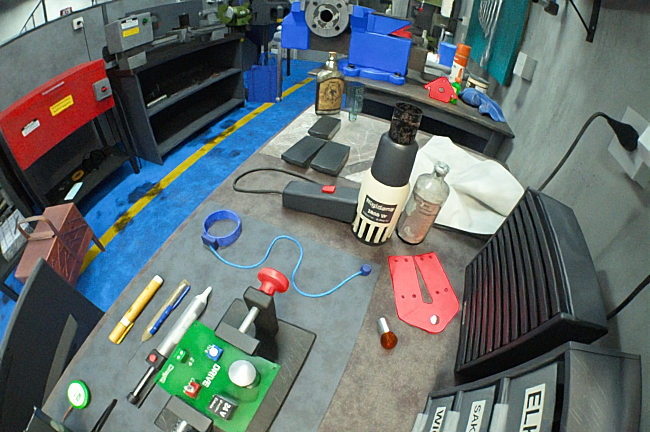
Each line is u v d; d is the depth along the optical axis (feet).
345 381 0.858
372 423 0.726
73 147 4.910
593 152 0.818
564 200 1.104
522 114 1.915
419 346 0.952
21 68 2.520
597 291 0.414
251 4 7.517
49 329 1.510
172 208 4.863
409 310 1.071
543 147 1.468
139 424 0.620
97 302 3.229
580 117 0.945
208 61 7.515
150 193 5.156
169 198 5.066
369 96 2.683
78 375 0.685
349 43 2.643
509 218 0.889
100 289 3.408
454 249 1.337
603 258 0.634
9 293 2.510
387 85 2.497
